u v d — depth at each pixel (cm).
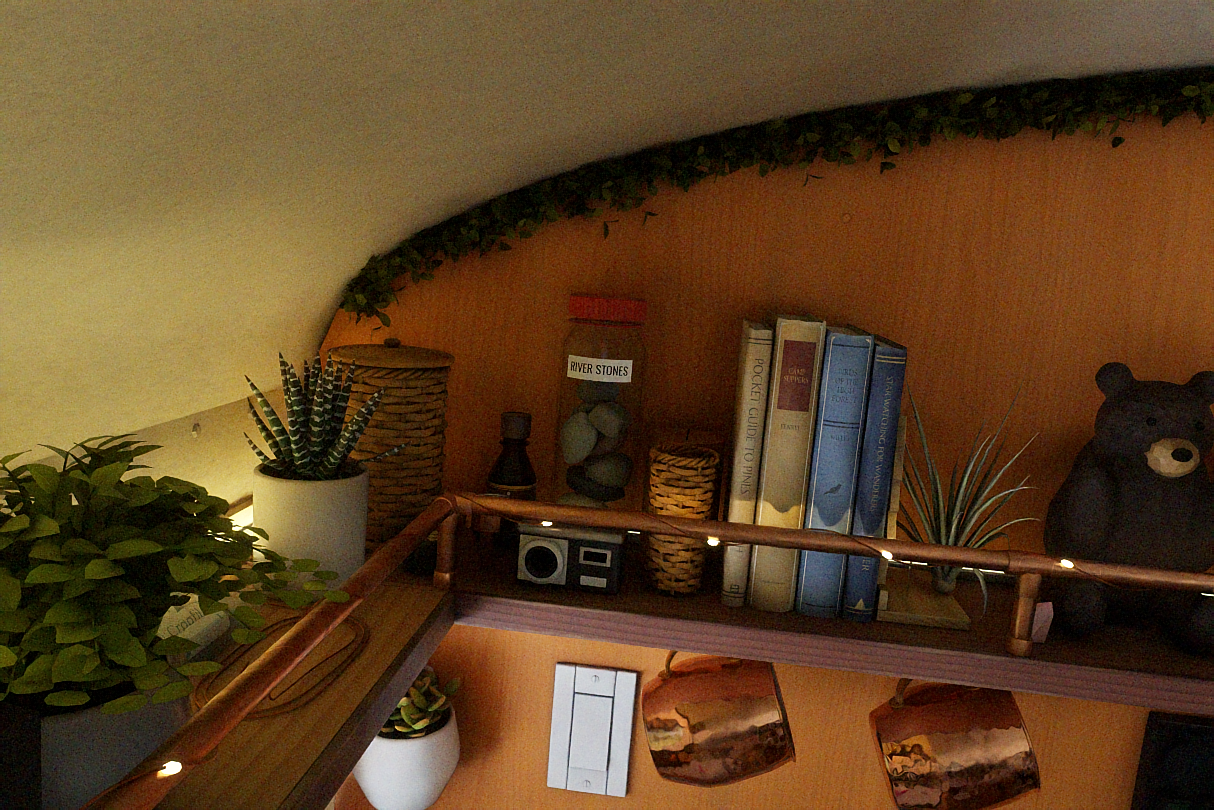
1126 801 76.5
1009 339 72.0
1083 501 61.4
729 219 72.9
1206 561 61.1
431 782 74.3
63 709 32.8
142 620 31.5
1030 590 58.1
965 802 63.0
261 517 57.6
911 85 62.4
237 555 35.4
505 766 81.9
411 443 67.0
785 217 72.5
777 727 64.1
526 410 77.0
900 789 64.1
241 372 65.8
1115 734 75.7
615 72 42.2
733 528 59.8
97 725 31.8
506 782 82.1
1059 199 70.1
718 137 70.4
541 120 48.9
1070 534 63.1
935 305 72.2
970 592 70.2
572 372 67.0
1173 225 69.6
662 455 62.8
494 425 77.4
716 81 49.6
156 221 39.5
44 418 46.2
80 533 32.2
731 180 72.5
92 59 23.6
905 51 50.4
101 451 36.2
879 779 78.4
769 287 73.4
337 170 44.7
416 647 53.4
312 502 56.8
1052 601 63.0
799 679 77.9
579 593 63.5
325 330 78.5
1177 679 57.6
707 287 73.9
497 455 77.8
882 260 72.2
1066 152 69.6
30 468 29.8
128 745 32.6
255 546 40.7
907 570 71.7
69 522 31.4
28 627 29.1
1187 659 60.6
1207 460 71.8
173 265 46.2
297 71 29.7
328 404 58.4
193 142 32.8
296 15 25.2
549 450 77.2
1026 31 49.3
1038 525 73.9
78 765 31.4
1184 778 73.3
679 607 62.4
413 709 74.1
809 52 46.6
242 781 39.0
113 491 31.0
